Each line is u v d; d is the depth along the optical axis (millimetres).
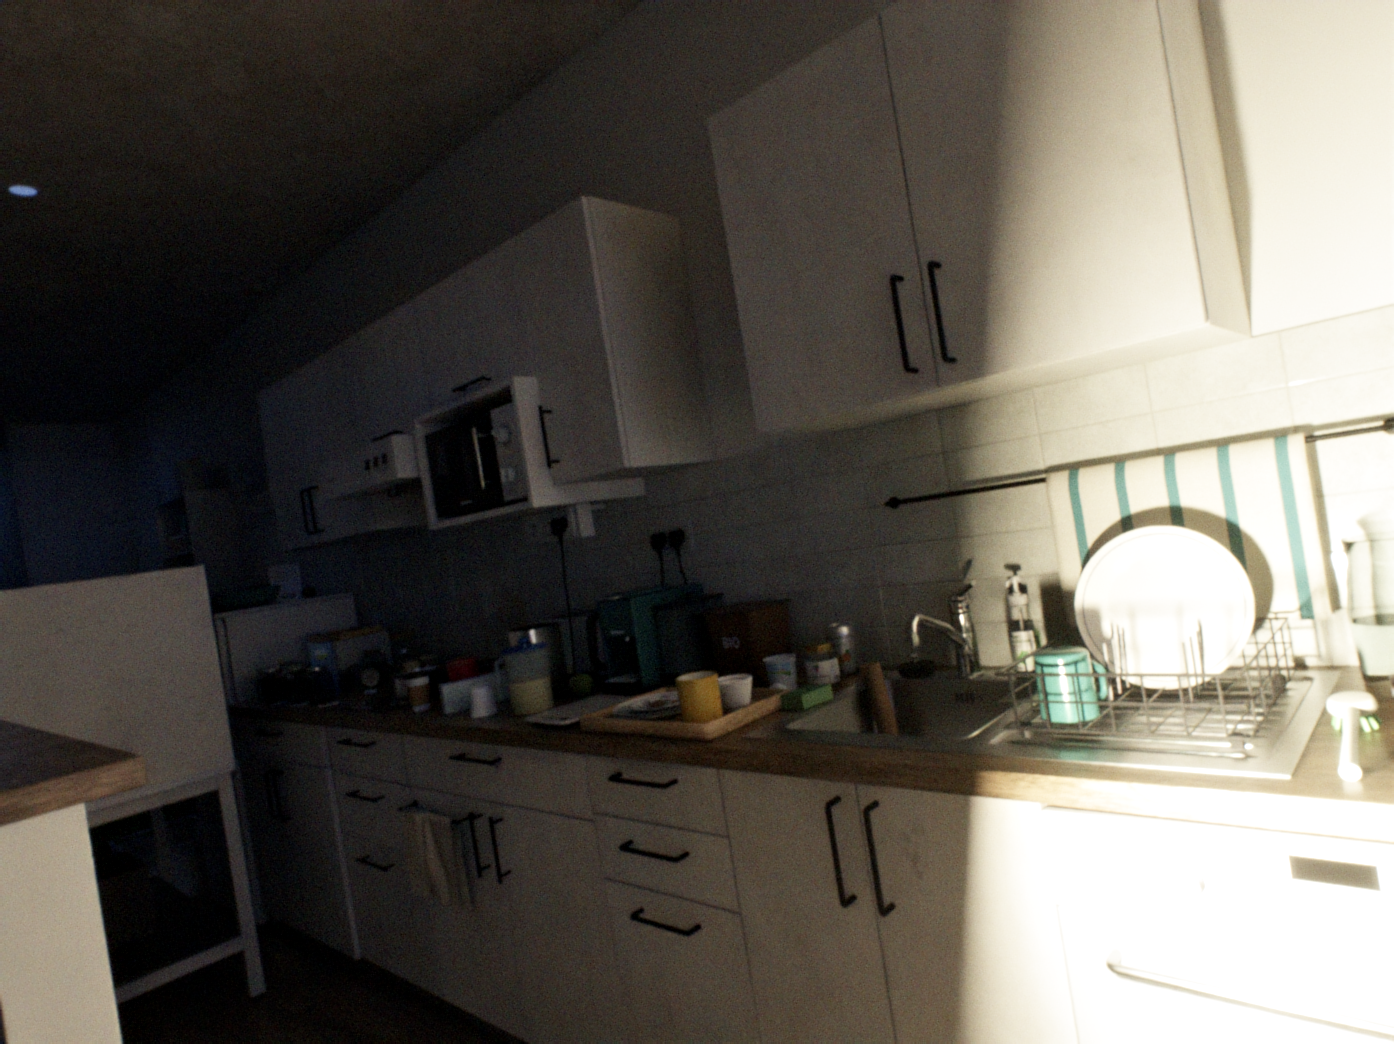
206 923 2813
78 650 2469
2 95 2185
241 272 3617
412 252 3107
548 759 1873
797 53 1918
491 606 2990
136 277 3492
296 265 3636
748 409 2123
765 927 1484
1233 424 1418
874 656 1942
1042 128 1268
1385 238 1267
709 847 1558
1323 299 1325
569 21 2253
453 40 2255
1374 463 1298
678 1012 1666
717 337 2166
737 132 1650
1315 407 1341
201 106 2372
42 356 4302
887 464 1867
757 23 1983
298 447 3179
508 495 2197
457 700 2245
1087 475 1529
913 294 1437
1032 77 1270
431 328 2468
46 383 4780
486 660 2918
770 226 1621
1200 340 1320
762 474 2106
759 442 2110
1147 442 1510
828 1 1852
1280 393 1369
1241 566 1376
